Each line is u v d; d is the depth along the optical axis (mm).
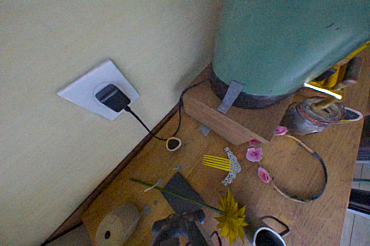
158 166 310
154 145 342
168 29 181
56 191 189
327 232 211
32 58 93
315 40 94
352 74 133
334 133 292
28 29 84
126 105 170
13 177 130
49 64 102
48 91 112
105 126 193
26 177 141
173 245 61
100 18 111
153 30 162
